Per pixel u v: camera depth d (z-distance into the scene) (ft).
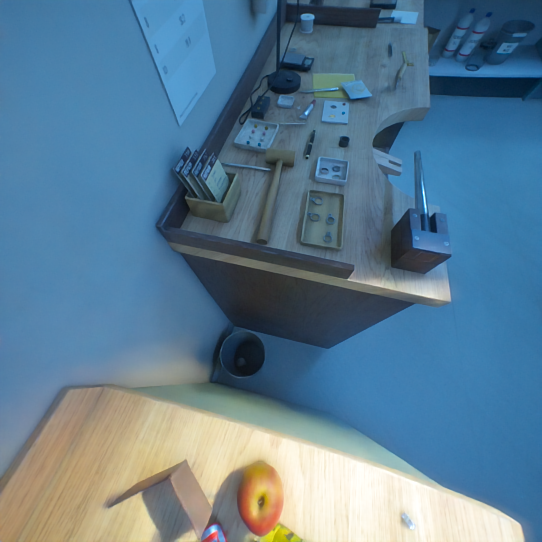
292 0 3.411
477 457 3.495
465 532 1.028
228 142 2.096
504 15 7.367
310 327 2.983
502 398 3.830
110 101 0.989
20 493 0.980
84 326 1.092
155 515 1.039
